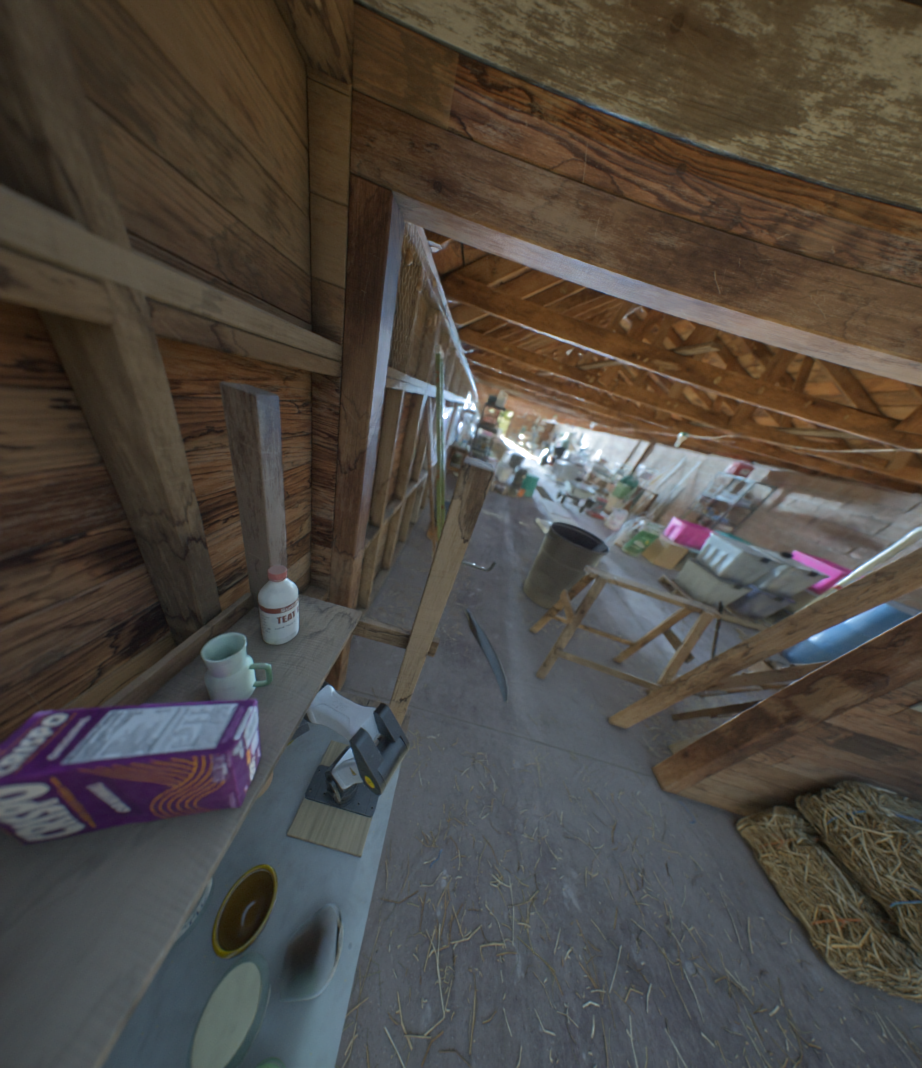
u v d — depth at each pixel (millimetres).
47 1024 265
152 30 349
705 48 486
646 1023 1031
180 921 313
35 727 299
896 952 1175
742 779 1535
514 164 555
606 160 543
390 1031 881
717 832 1602
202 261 444
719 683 1941
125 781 305
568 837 1371
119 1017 272
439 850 1206
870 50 480
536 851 1296
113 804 327
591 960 1097
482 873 1188
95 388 343
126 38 332
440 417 1944
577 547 2514
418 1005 924
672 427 3955
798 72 490
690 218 569
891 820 1254
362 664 1820
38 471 345
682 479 7764
